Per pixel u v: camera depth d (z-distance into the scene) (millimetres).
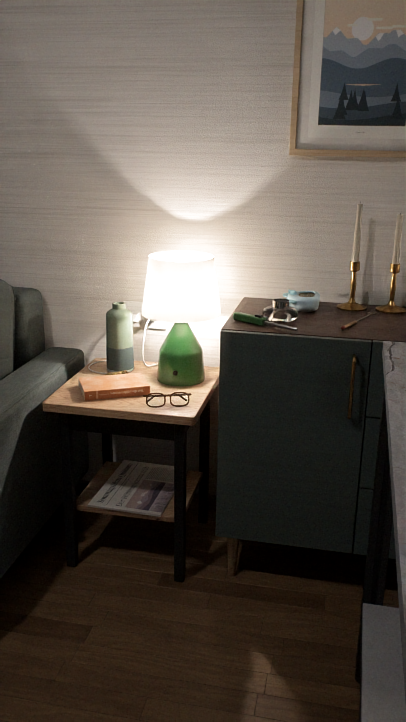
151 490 2189
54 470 2177
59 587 2050
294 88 1991
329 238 2118
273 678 1718
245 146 2088
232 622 1914
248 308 2079
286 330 1848
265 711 1619
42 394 2043
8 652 1790
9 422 1850
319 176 2070
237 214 2153
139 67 2083
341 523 1932
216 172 2128
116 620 1914
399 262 2096
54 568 2139
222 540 2302
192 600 2002
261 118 2054
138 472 2305
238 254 2190
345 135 2008
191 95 2076
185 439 1945
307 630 1887
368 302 2151
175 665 1755
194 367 2098
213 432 2394
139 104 2115
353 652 1809
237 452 1933
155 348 2345
